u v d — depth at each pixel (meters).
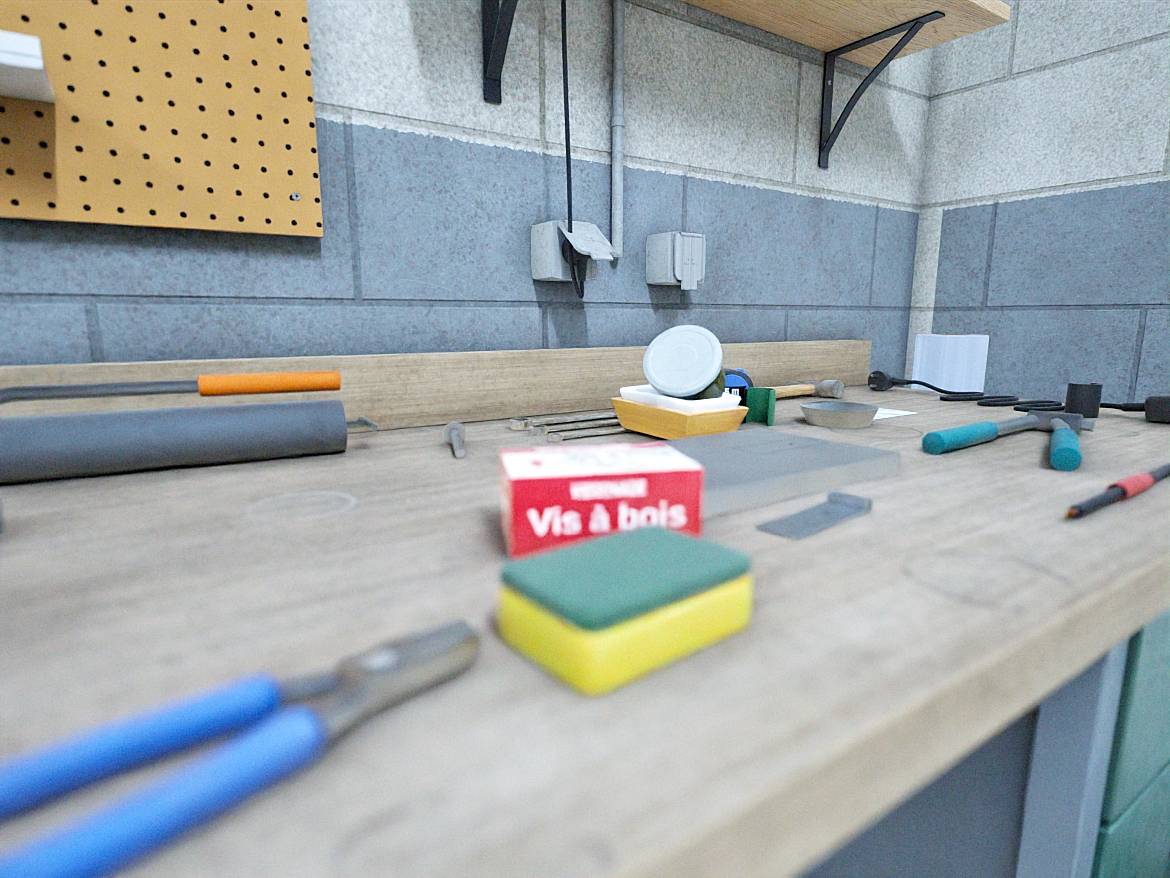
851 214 1.265
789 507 0.471
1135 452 0.663
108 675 0.250
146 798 0.167
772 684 0.244
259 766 0.184
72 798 0.186
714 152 1.050
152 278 0.663
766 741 0.212
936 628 0.288
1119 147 1.102
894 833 0.679
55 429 0.531
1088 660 0.330
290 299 0.737
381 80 0.756
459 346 0.858
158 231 0.660
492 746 0.209
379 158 0.768
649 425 0.731
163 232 0.663
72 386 0.545
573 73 0.890
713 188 1.060
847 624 0.292
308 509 0.466
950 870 0.632
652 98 0.968
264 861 0.165
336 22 0.721
